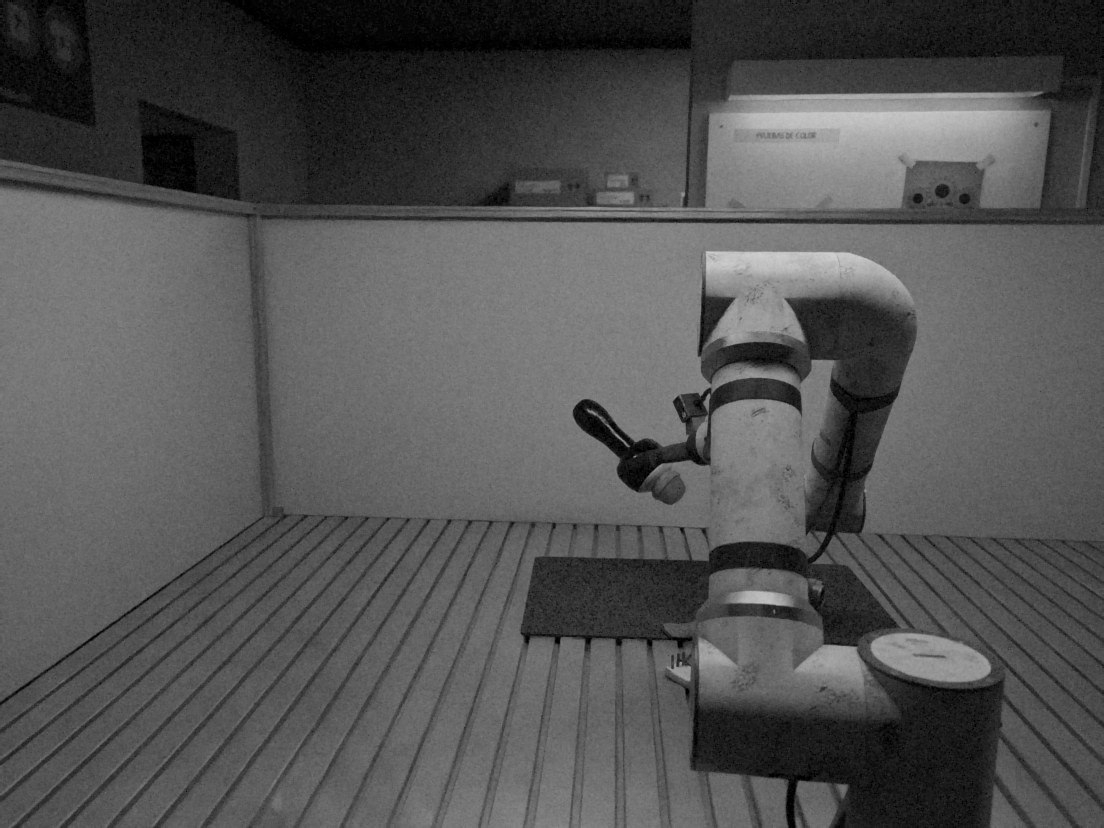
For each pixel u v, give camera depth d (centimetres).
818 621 78.8
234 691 114.1
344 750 99.2
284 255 180.7
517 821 86.7
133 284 136.5
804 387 177.7
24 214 111.4
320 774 94.3
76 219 121.9
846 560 165.1
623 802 92.0
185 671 119.5
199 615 136.1
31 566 114.3
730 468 85.1
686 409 140.1
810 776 74.5
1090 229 168.5
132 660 120.7
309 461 188.1
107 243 129.3
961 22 198.6
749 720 73.4
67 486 121.3
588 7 446.7
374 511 189.0
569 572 155.5
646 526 185.0
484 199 530.6
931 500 179.8
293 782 92.9
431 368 182.6
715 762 74.9
